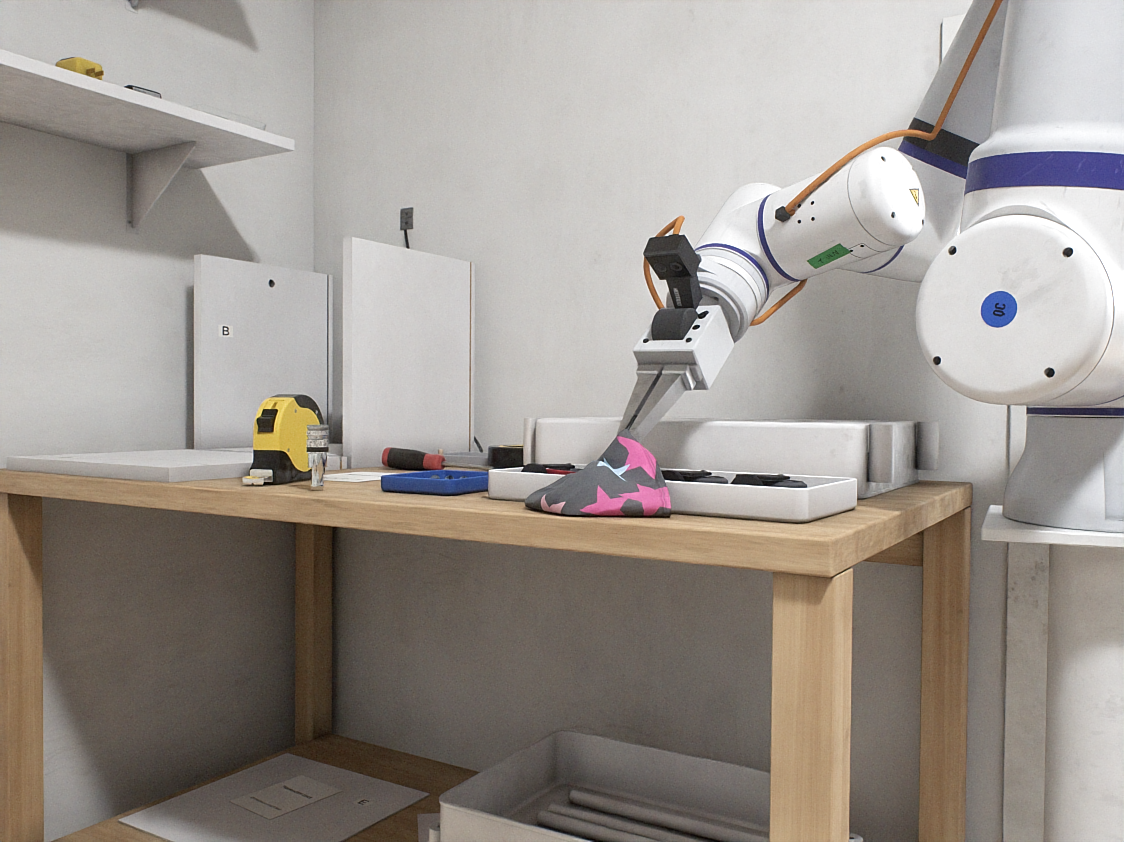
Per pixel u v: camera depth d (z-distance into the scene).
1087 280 0.741
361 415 1.443
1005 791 1.256
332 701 1.914
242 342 1.675
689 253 0.957
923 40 1.305
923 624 1.242
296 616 1.851
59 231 1.478
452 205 1.735
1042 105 0.786
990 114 0.998
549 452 1.219
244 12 1.766
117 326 1.564
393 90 1.804
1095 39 0.763
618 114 1.554
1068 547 0.953
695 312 0.978
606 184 1.567
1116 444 0.898
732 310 1.002
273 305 1.732
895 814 1.341
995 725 1.271
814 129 1.386
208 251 1.710
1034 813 1.238
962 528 1.215
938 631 1.232
